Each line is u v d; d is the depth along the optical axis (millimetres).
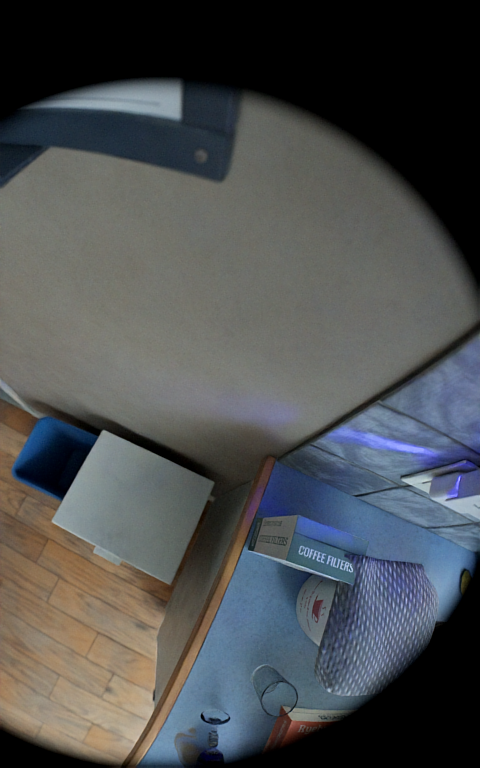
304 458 499
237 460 713
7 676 1180
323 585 441
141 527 820
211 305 296
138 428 871
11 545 1371
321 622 394
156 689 698
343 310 229
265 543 450
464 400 226
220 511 1079
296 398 372
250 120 141
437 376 223
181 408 578
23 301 472
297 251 204
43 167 226
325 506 547
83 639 1243
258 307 270
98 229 269
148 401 628
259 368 353
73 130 169
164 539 810
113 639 1245
